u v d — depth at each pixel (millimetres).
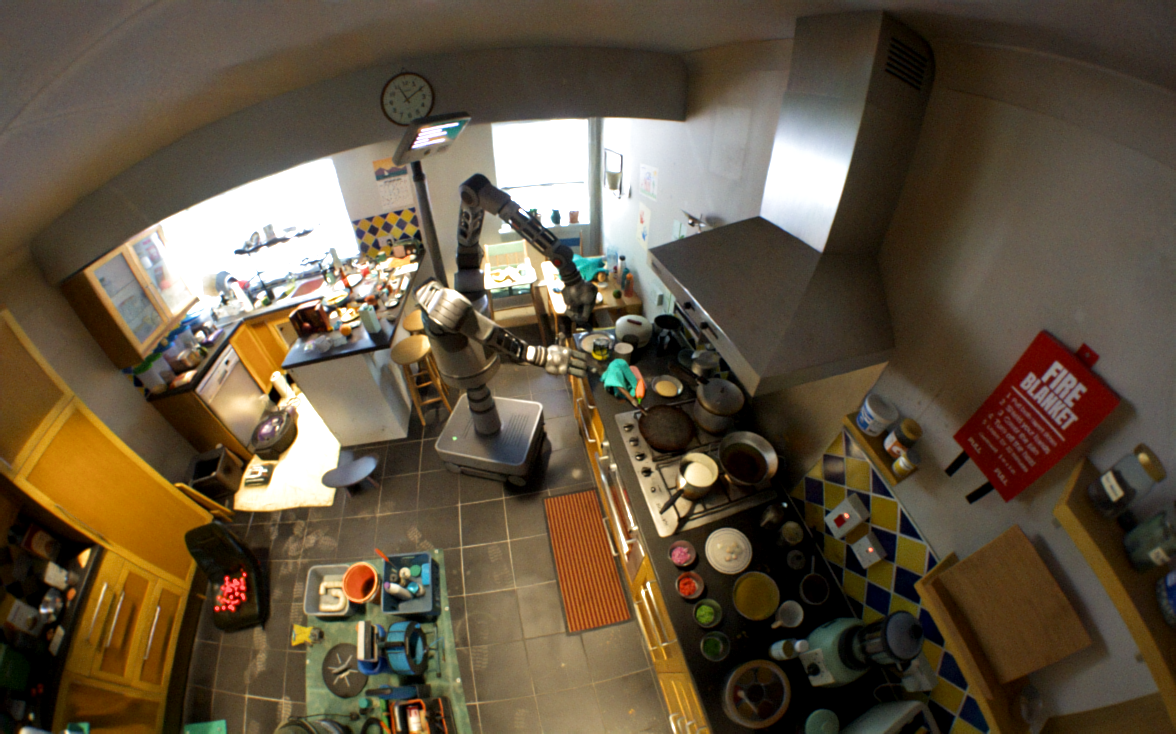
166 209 882
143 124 388
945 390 572
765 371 609
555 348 1444
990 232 404
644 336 1812
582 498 2175
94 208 639
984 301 451
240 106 755
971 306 482
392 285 2449
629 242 2565
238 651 1129
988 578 387
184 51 229
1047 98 201
